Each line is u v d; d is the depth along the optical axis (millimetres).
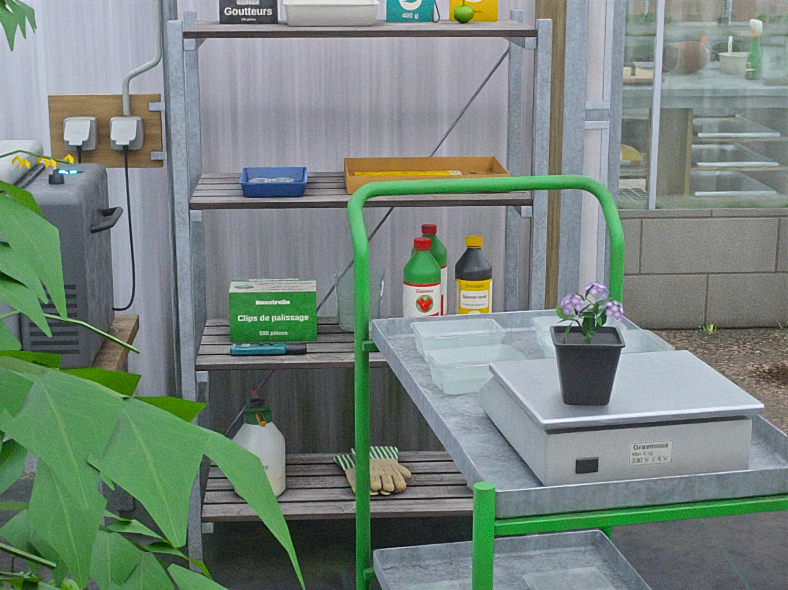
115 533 1326
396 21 3108
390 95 3483
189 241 2942
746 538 3317
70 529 1145
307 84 3463
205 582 1333
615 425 1747
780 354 4790
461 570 2524
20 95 3426
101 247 3079
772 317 5108
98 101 3318
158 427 793
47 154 3467
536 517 1688
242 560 3202
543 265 3002
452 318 2446
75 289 2851
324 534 3343
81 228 2832
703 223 5000
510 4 3444
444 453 3483
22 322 2866
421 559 2552
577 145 3508
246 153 3498
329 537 3326
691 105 5004
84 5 3381
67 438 763
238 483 811
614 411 1730
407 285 3103
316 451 3712
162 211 3522
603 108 3557
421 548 2547
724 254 5035
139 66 3427
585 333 1745
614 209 2511
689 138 5060
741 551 3247
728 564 3179
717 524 3397
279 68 3449
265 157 3503
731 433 1767
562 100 3451
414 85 3481
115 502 3531
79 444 763
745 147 5506
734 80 5239
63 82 3425
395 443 3720
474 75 3484
